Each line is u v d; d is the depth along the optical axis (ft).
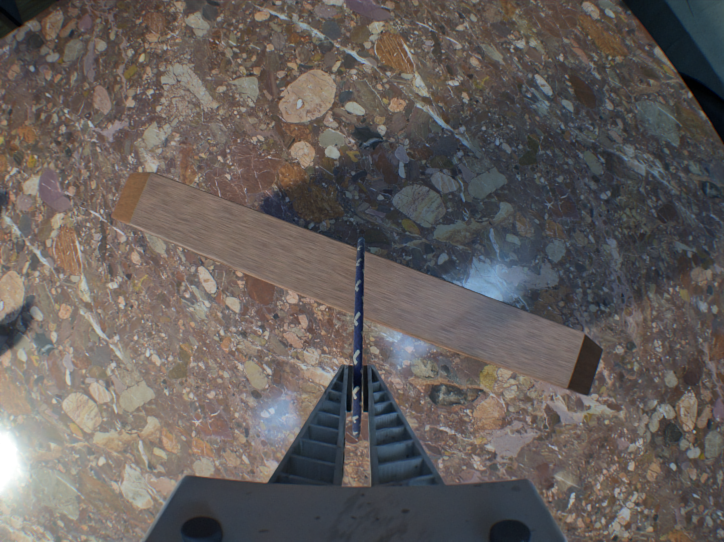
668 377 1.473
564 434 1.441
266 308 1.478
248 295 1.482
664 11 2.945
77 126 1.550
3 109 1.557
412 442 0.407
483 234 1.527
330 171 1.543
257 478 1.402
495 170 1.558
